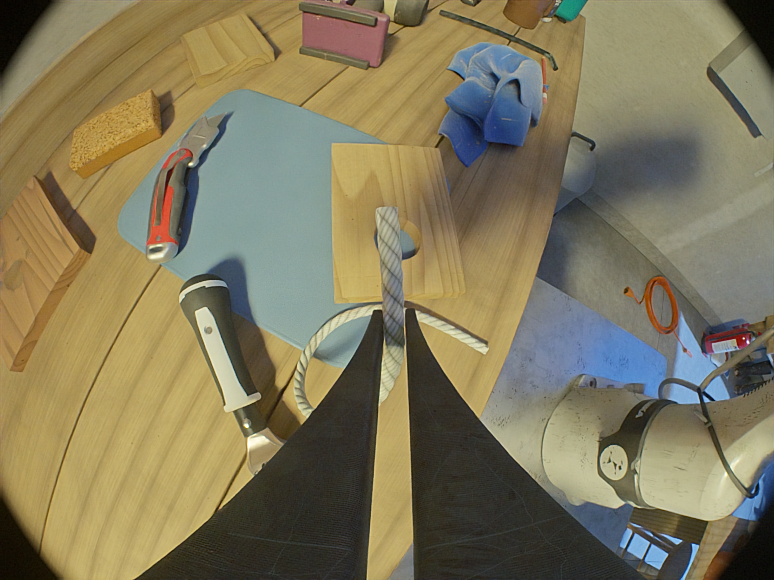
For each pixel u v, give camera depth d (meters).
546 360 0.356
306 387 0.212
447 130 0.283
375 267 0.222
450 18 0.397
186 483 0.173
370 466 0.051
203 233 0.225
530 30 0.447
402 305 0.099
